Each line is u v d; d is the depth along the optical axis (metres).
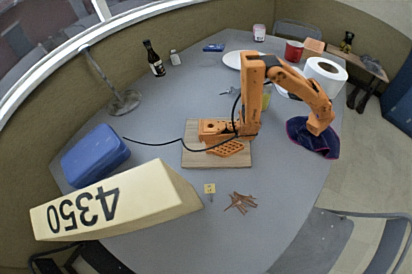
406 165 0.802
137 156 0.422
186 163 0.378
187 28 0.682
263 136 0.415
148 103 0.534
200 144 0.403
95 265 0.425
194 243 0.285
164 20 0.551
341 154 1.046
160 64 0.563
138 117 0.503
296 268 0.376
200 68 0.618
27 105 0.305
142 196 0.167
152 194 0.168
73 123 0.498
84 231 0.142
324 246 0.405
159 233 0.303
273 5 1.232
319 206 0.866
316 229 0.460
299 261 0.393
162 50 0.662
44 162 0.434
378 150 0.984
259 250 0.259
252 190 0.341
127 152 0.403
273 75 0.178
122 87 0.613
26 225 0.352
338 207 0.826
